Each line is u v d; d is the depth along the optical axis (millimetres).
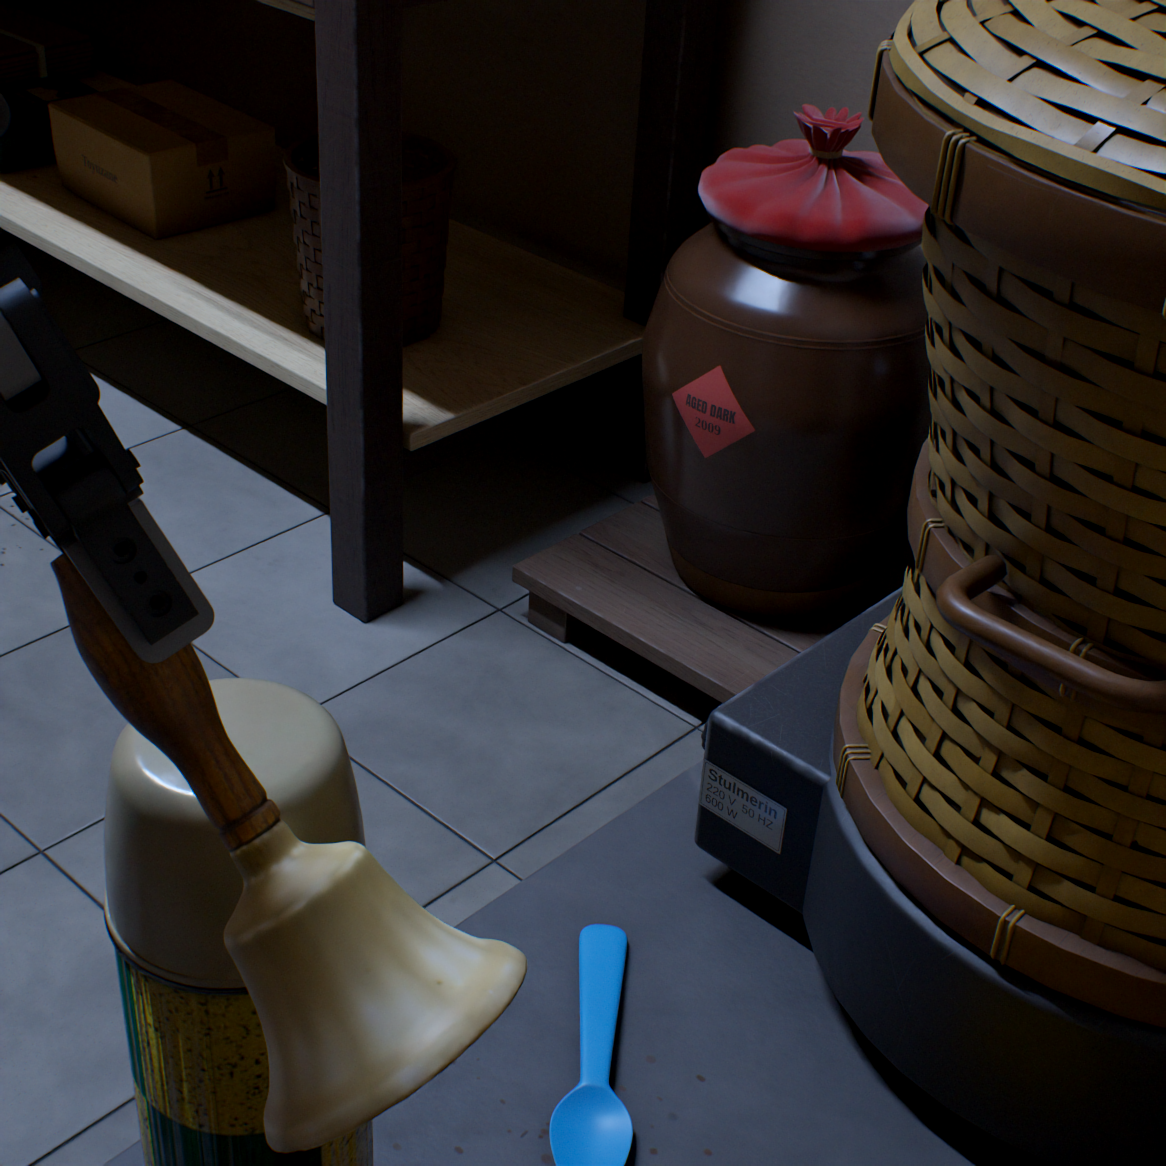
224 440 2262
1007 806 651
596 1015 753
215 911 494
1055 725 629
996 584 630
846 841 726
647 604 1857
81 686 1795
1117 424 546
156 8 2752
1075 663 548
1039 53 532
